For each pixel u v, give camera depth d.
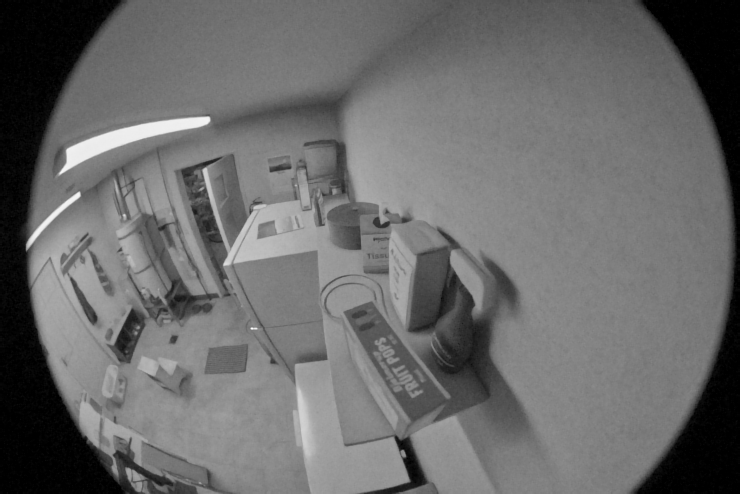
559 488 0.086
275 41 0.318
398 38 0.387
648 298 0.076
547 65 0.126
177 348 1.941
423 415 0.190
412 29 0.327
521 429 0.211
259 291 1.012
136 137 0.430
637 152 0.074
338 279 0.587
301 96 1.323
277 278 1.004
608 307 0.119
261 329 1.147
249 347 2.216
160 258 2.251
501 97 0.206
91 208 1.141
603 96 0.086
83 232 0.966
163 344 1.913
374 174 0.902
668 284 0.056
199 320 2.440
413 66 0.389
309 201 1.359
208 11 0.111
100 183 1.242
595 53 0.069
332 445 0.849
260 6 0.160
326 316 0.477
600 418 0.092
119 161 0.927
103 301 1.301
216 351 2.067
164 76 0.230
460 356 0.309
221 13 0.133
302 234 1.112
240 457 1.070
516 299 0.249
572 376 0.149
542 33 0.108
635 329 0.085
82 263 0.917
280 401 1.702
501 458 0.239
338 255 0.683
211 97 0.634
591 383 0.121
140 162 1.539
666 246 0.060
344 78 0.879
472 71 0.235
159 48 0.119
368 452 0.824
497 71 0.194
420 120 0.426
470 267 0.264
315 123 2.167
